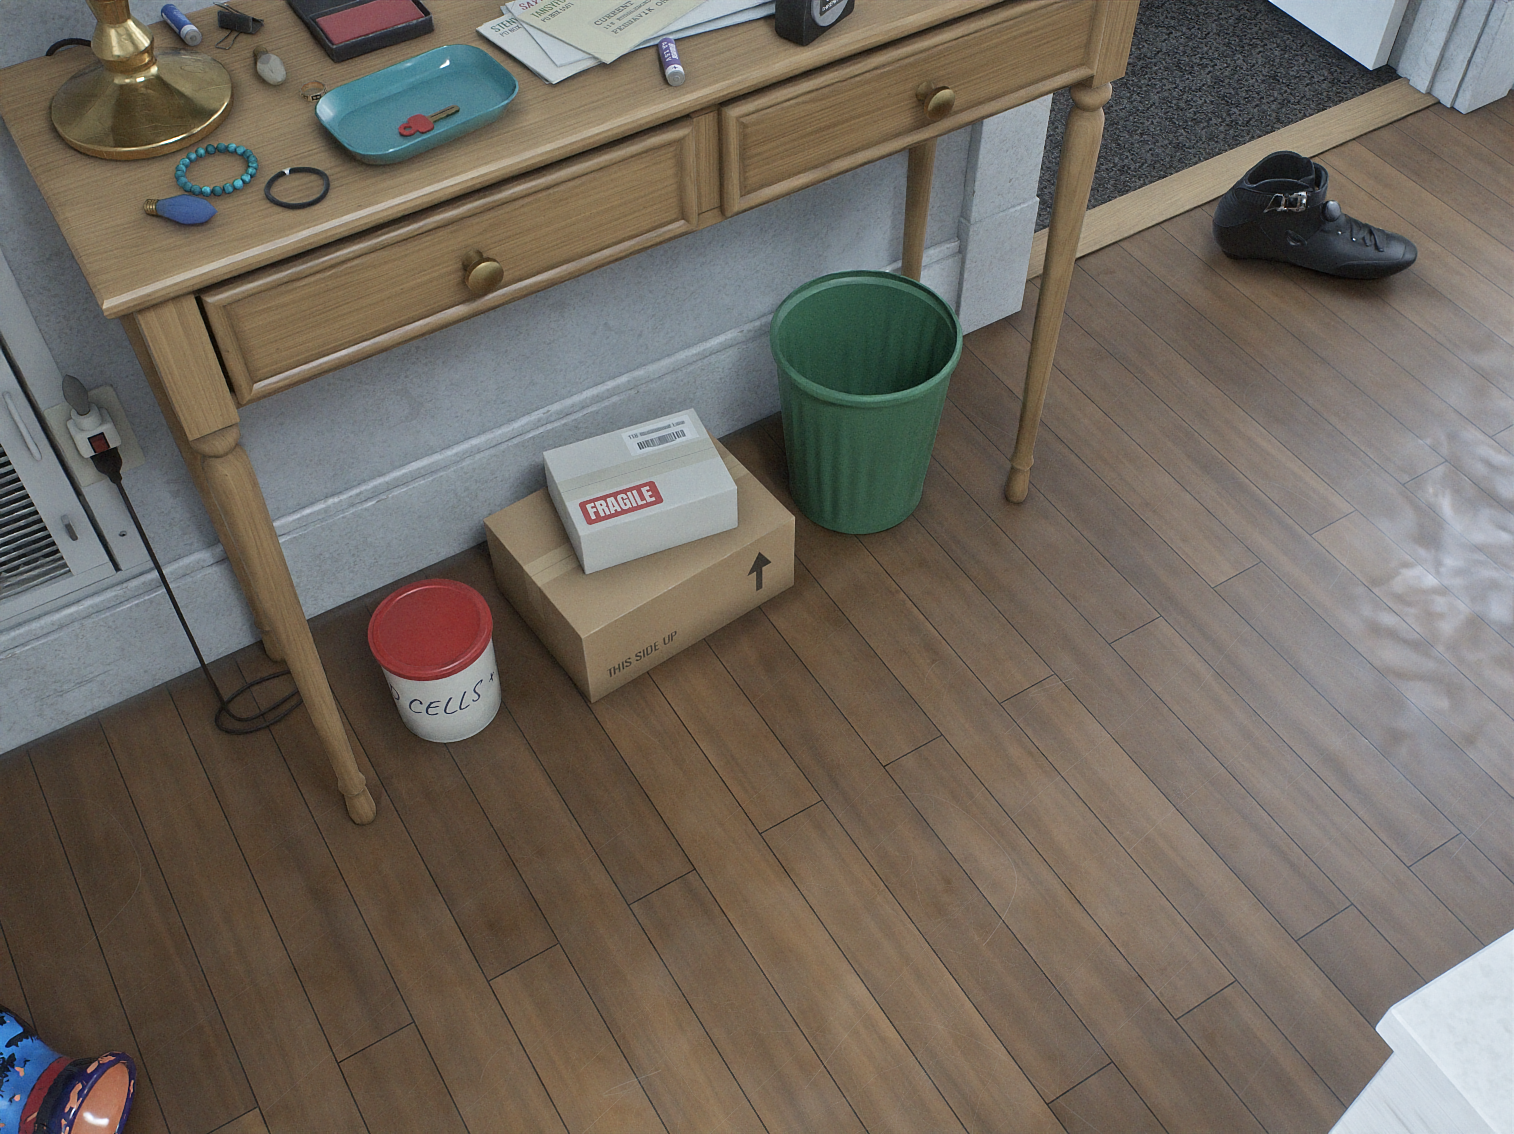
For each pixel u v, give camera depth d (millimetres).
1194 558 1973
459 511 1928
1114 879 1689
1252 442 2101
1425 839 1719
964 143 1996
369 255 1196
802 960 1630
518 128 1211
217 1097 1540
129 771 1777
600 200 1282
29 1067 1447
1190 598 1933
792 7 1258
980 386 2170
